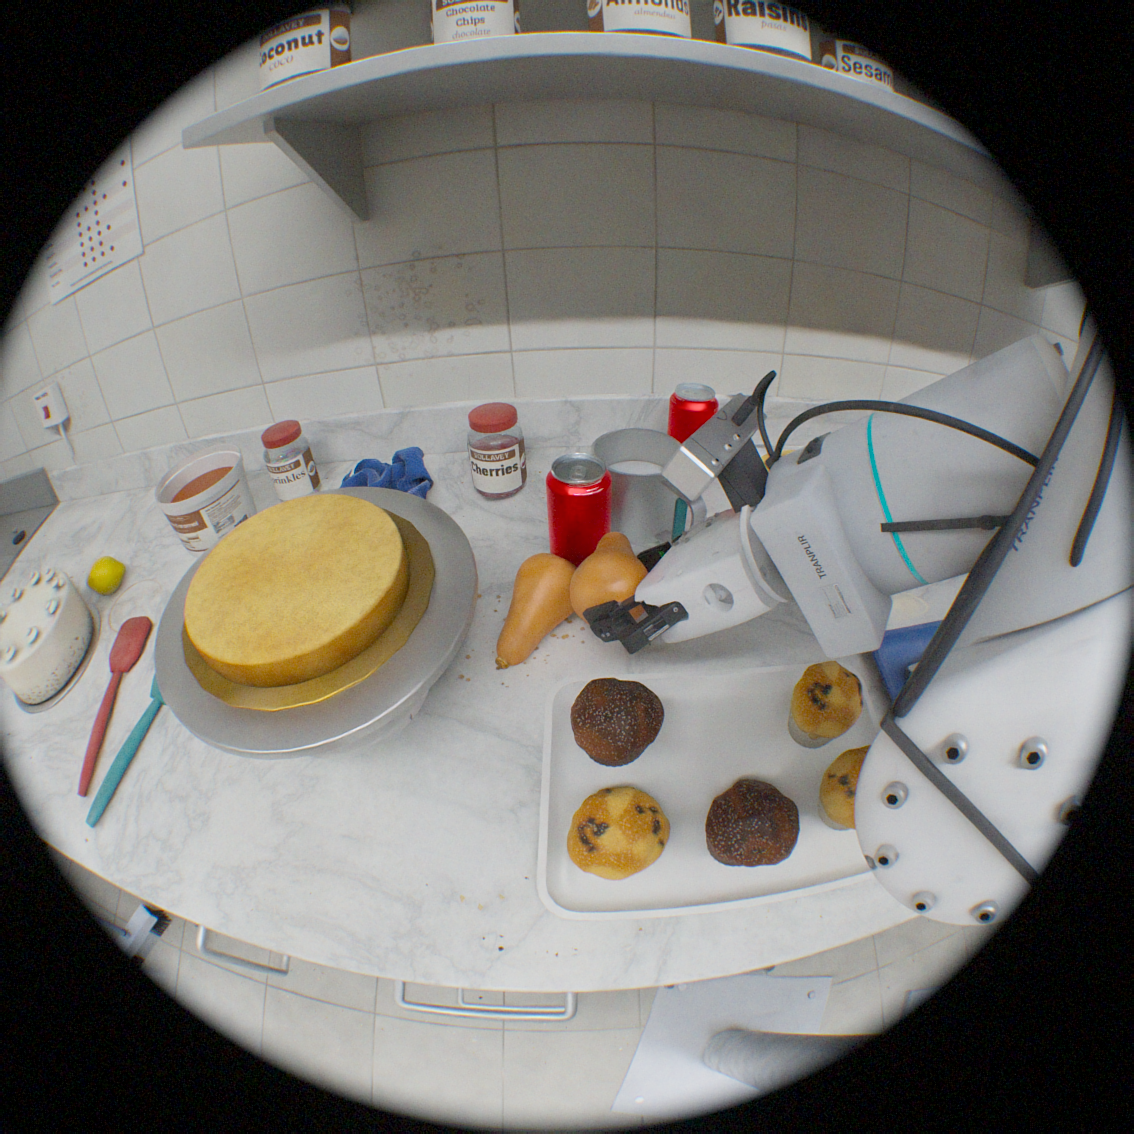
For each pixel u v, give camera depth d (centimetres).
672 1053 69.3
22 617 43.3
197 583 37.8
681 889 32.1
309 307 65.4
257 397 74.2
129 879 28.7
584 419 76.5
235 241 56.9
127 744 39.0
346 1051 68.4
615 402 74.7
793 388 74.1
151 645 51.6
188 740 42.0
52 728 39.9
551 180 55.4
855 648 24.1
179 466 65.3
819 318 66.2
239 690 33.2
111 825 32.6
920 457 19.3
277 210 54.9
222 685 33.4
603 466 53.0
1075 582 7.9
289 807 37.8
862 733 39.8
